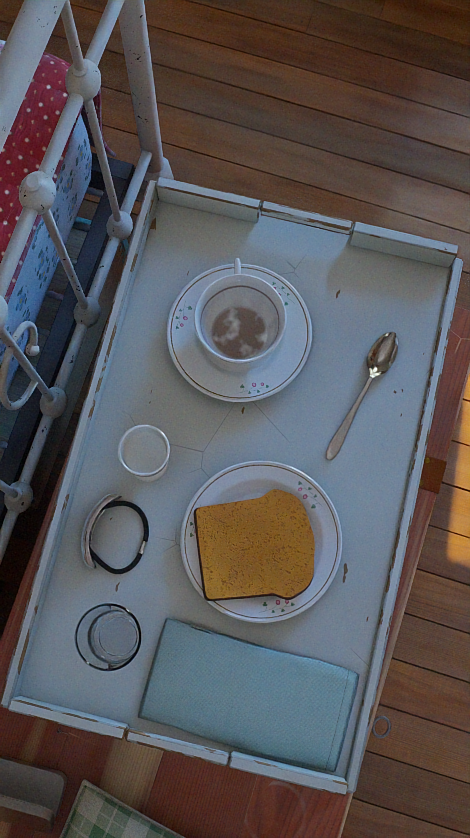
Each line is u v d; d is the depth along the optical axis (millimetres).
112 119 1877
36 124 1191
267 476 944
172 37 1920
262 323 976
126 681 912
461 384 1223
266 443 966
